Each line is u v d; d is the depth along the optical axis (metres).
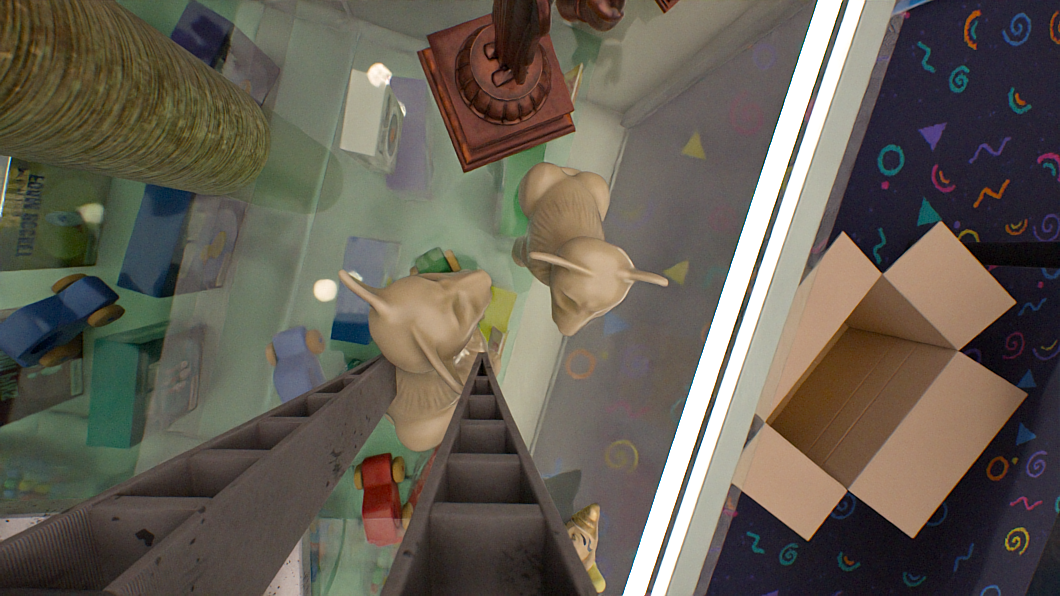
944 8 1.278
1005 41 1.321
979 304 1.018
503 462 0.076
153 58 0.145
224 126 0.188
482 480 0.077
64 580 0.061
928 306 1.019
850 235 1.326
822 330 0.987
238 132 0.199
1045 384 1.510
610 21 0.094
